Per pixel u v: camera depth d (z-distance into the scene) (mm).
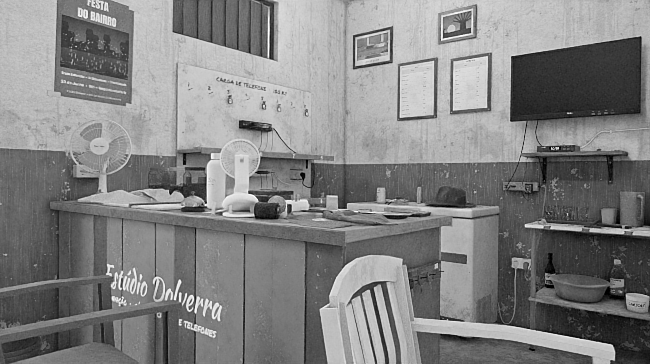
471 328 1131
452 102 3497
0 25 2108
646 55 2743
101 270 1987
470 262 2844
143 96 2653
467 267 2848
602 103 2789
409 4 3740
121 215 1813
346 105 4143
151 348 1728
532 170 3148
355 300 981
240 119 3195
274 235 1276
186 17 2958
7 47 2131
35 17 2218
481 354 2703
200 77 2936
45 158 2261
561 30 3033
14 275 2165
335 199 1757
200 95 2937
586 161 2943
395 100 3824
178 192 2200
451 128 3515
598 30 2899
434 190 3605
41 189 2249
